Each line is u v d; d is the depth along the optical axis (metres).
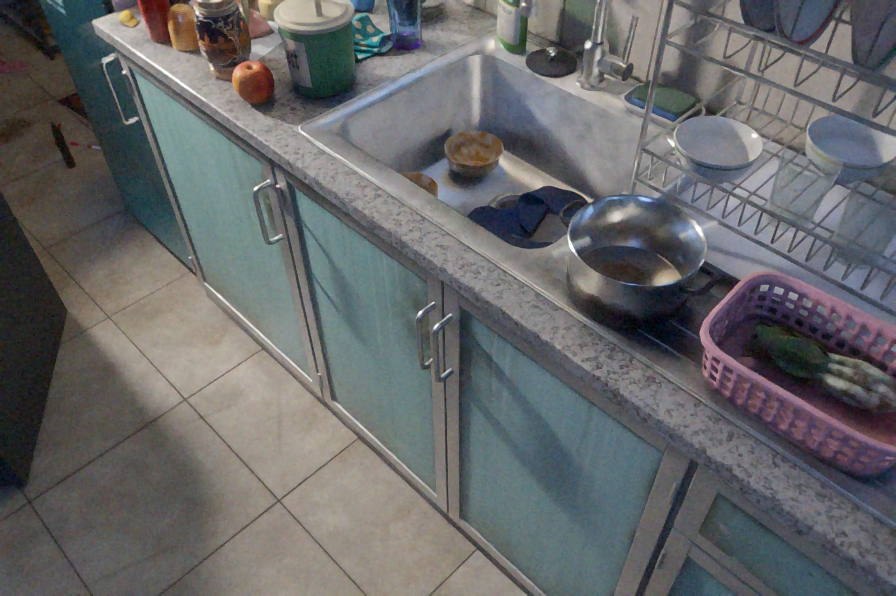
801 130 1.130
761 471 0.825
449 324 1.155
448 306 1.127
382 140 1.382
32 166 2.609
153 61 1.439
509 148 1.533
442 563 1.625
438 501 1.608
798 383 0.896
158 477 1.773
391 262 1.196
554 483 1.189
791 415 0.816
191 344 2.053
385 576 1.606
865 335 0.948
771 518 0.845
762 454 0.839
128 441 1.842
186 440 1.842
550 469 1.174
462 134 1.497
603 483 1.080
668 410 0.880
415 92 1.384
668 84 1.338
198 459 1.806
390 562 1.627
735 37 1.202
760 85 1.215
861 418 0.862
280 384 1.957
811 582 0.852
